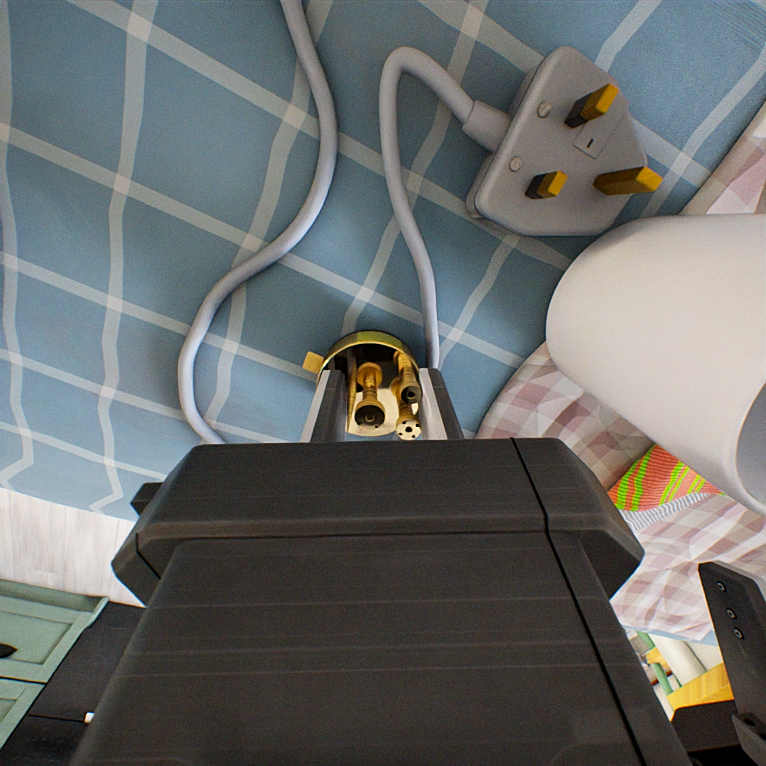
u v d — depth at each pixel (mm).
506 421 192
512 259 153
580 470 78
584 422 194
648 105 129
